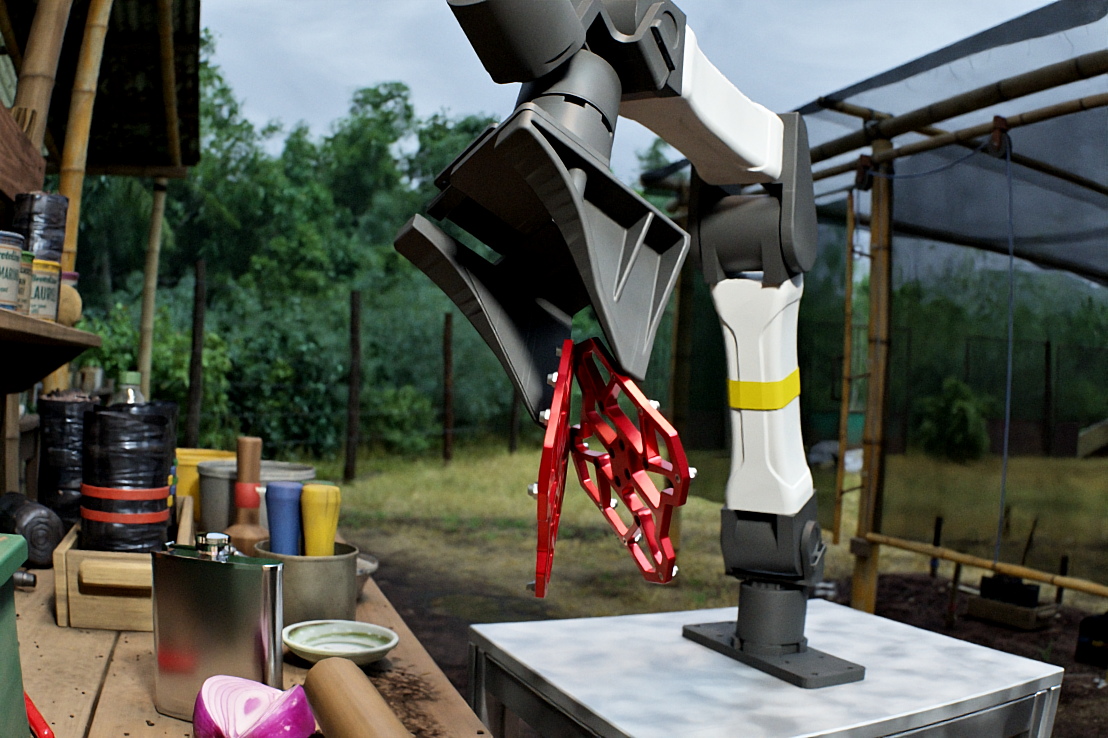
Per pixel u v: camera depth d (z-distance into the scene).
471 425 15.327
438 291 13.355
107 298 27.467
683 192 5.147
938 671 0.794
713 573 5.446
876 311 3.524
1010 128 2.776
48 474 1.118
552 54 0.478
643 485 0.430
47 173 5.879
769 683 0.769
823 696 0.732
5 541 0.383
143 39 4.470
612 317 0.420
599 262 0.430
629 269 0.432
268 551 0.887
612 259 0.436
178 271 31.687
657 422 0.396
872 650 0.874
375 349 13.264
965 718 0.717
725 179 0.739
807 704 0.712
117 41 4.449
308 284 26.871
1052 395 2.610
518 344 0.470
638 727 0.656
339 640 0.791
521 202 0.456
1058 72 2.578
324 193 34.293
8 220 1.356
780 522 0.792
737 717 0.681
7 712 0.355
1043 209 2.650
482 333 0.469
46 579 0.923
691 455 4.820
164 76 4.704
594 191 0.438
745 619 0.838
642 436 0.413
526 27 0.464
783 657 0.815
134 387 7.551
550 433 0.389
